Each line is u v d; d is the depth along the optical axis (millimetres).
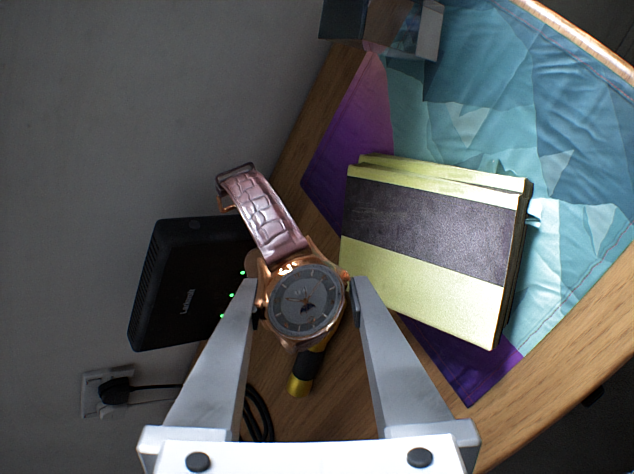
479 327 327
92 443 834
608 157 277
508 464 1198
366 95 441
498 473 1223
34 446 730
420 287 368
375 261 401
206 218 483
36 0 287
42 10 296
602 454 980
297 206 533
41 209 427
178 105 437
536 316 328
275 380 594
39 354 571
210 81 437
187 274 489
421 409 143
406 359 169
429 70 384
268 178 580
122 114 409
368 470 104
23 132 360
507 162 337
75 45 335
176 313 532
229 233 485
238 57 434
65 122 379
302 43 460
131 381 726
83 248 494
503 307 322
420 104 395
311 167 509
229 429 135
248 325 193
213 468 104
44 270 482
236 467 105
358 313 207
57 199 431
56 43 323
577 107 290
